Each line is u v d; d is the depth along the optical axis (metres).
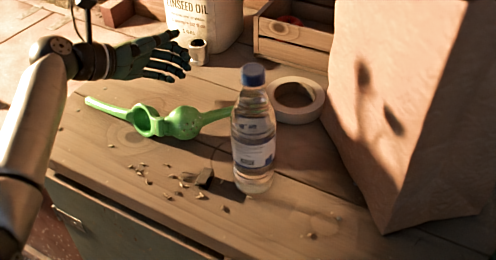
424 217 0.626
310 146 0.750
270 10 0.920
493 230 0.623
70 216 0.874
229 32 0.946
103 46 0.705
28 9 1.367
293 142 0.758
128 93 0.865
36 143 0.558
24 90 0.596
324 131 0.776
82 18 1.322
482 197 0.617
